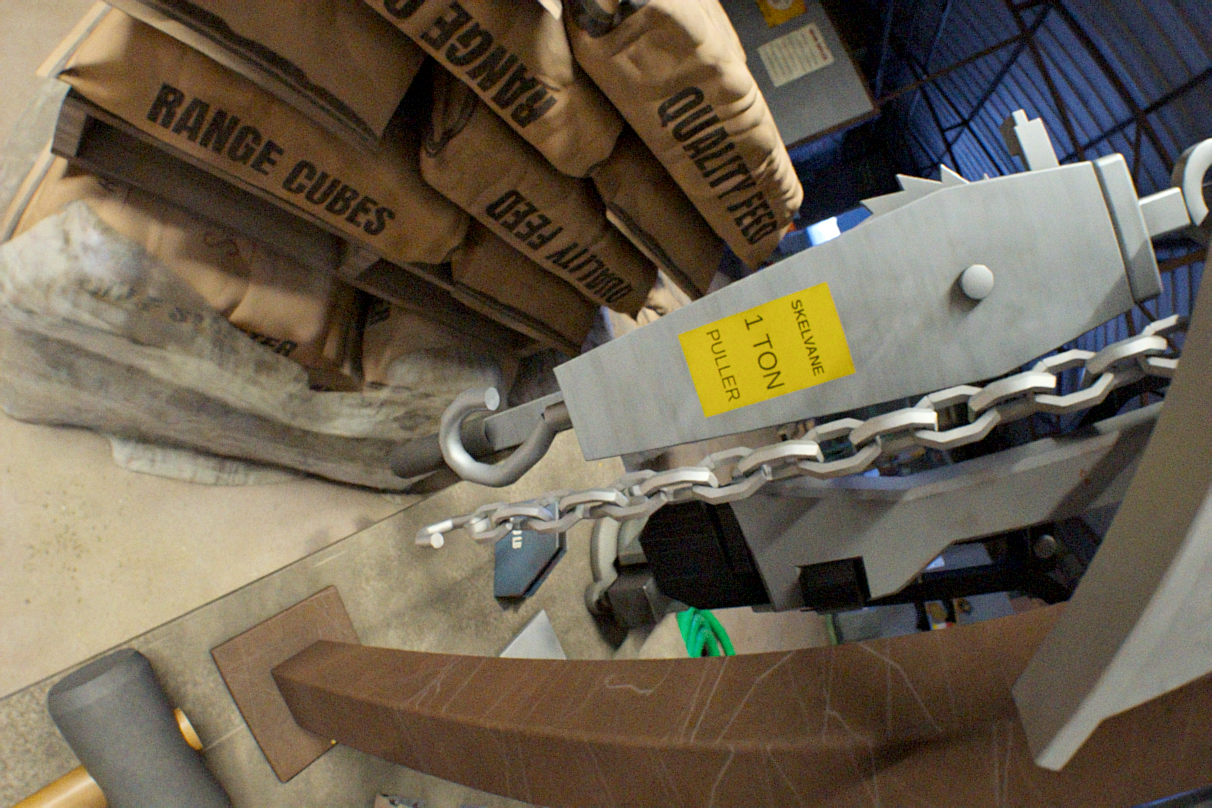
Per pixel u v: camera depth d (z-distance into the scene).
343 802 0.271
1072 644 0.065
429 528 0.274
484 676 0.197
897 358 0.162
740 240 0.822
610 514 0.207
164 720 0.175
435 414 1.199
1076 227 0.125
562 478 0.610
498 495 0.508
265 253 0.721
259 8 0.378
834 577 0.181
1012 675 0.094
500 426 0.315
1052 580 0.166
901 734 0.096
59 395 0.664
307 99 0.470
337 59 0.459
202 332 0.707
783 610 0.199
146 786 0.150
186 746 0.181
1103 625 0.058
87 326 0.621
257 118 0.496
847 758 0.102
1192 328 0.055
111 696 0.154
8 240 0.436
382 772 0.304
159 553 0.760
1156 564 0.051
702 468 0.190
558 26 0.514
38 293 0.534
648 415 0.208
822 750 0.105
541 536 0.453
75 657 0.567
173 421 0.854
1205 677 0.059
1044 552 0.166
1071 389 5.500
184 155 0.516
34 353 0.633
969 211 0.142
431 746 0.184
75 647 0.574
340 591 0.333
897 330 0.160
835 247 0.165
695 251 0.900
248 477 0.968
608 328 1.576
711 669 0.154
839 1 6.689
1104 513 4.496
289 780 0.248
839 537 0.181
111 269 0.521
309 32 0.422
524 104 0.543
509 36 0.467
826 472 0.163
